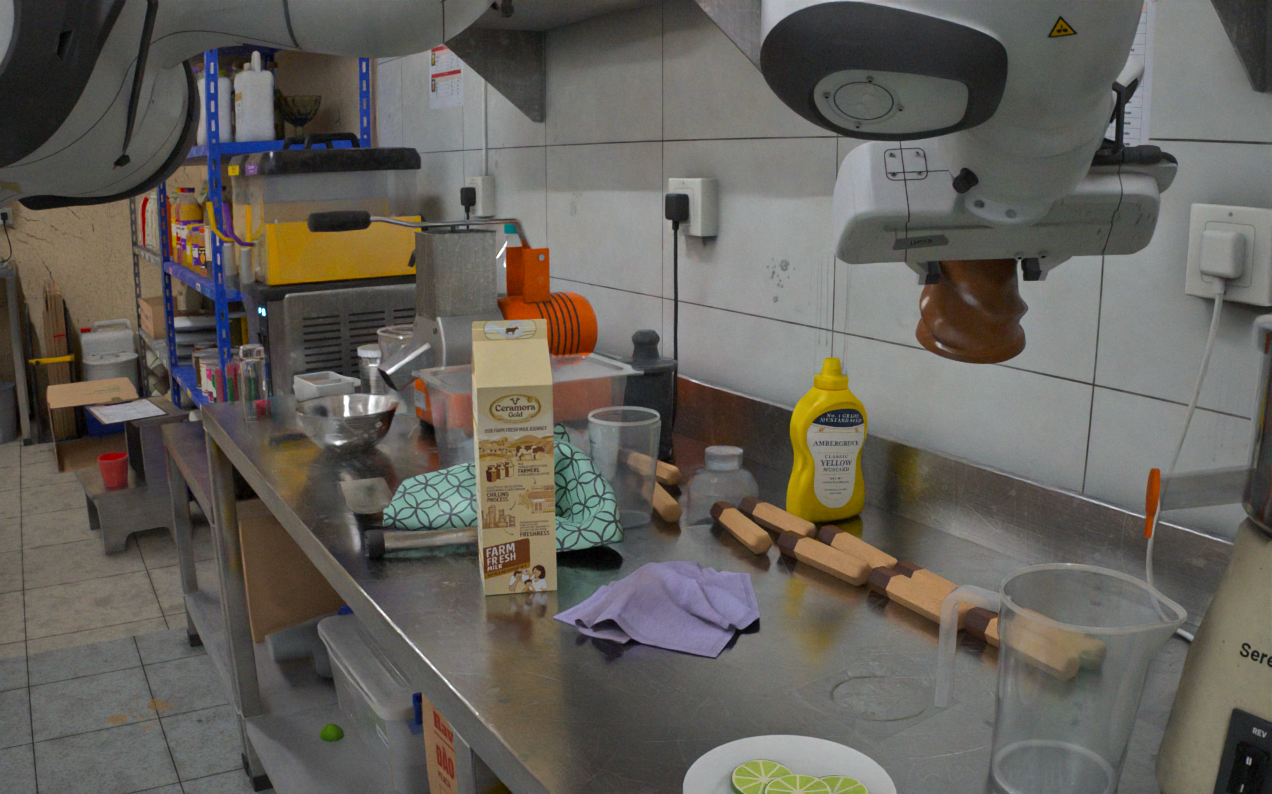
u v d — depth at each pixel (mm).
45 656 2502
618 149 1740
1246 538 595
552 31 1886
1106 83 445
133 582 3020
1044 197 522
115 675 2429
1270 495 858
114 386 4496
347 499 1270
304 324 2210
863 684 830
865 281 1286
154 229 4021
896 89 443
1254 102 824
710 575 1060
